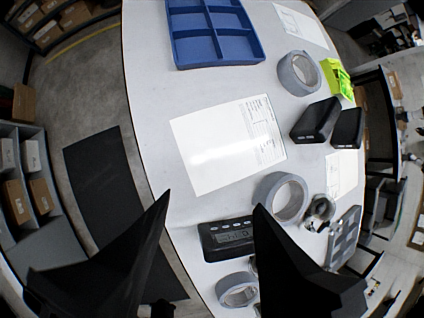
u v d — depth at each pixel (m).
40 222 0.669
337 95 0.352
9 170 0.428
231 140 0.291
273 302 0.055
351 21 1.114
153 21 0.247
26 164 0.620
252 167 0.302
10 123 0.381
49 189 0.814
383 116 1.040
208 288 0.301
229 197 0.297
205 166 0.284
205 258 0.201
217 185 0.290
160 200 0.078
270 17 0.300
